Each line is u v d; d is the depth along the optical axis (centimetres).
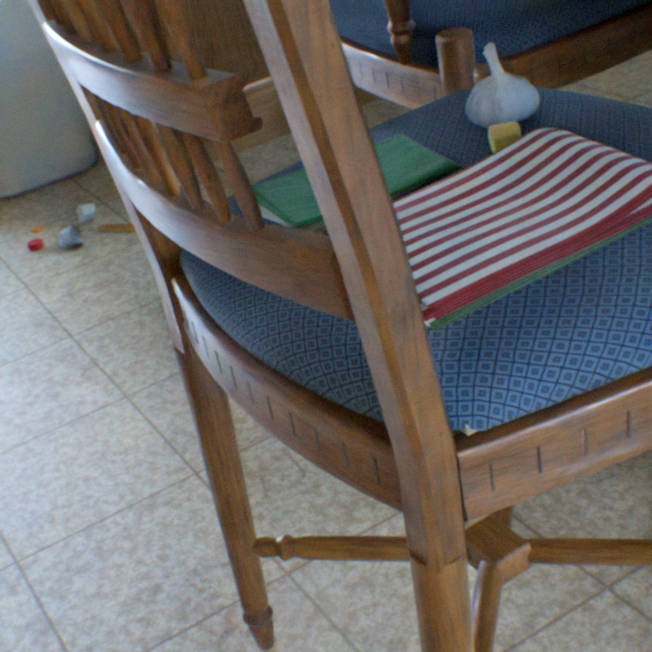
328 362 74.7
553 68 134.4
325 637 118.4
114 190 240.7
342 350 74.4
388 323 61.6
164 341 179.7
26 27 234.2
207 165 67.6
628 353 71.2
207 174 67.9
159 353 176.6
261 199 93.8
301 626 120.4
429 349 64.3
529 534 126.3
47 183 251.2
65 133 248.1
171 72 63.3
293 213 90.0
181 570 131.6
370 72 144.9
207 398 103.2
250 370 82.3
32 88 240.2
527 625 114.8
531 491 72.4
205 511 140.3
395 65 138.2
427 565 72.3
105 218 228.1
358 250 59.0
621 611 114.1
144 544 136.9
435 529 70.3
